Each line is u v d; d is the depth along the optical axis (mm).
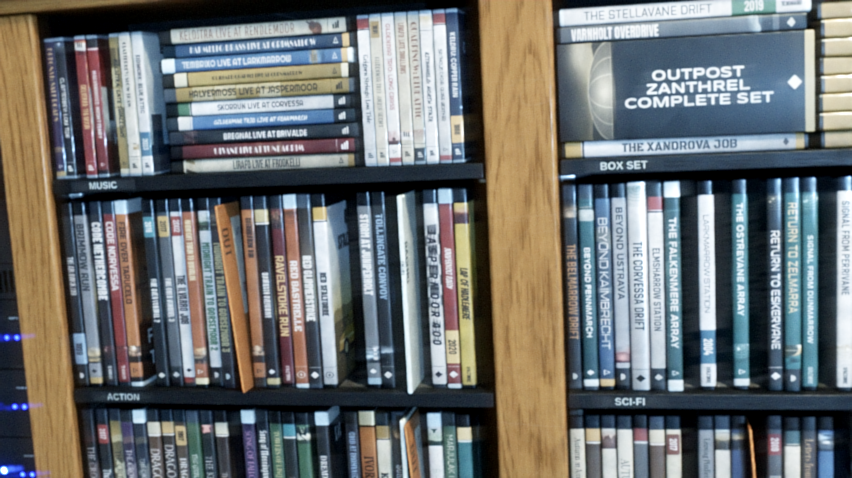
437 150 842
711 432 832
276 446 914
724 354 919
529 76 807
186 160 894
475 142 897
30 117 899
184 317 915
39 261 918
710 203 807
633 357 836
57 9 877
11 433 1287
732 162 788
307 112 863
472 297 860
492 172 823
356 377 926
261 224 883
